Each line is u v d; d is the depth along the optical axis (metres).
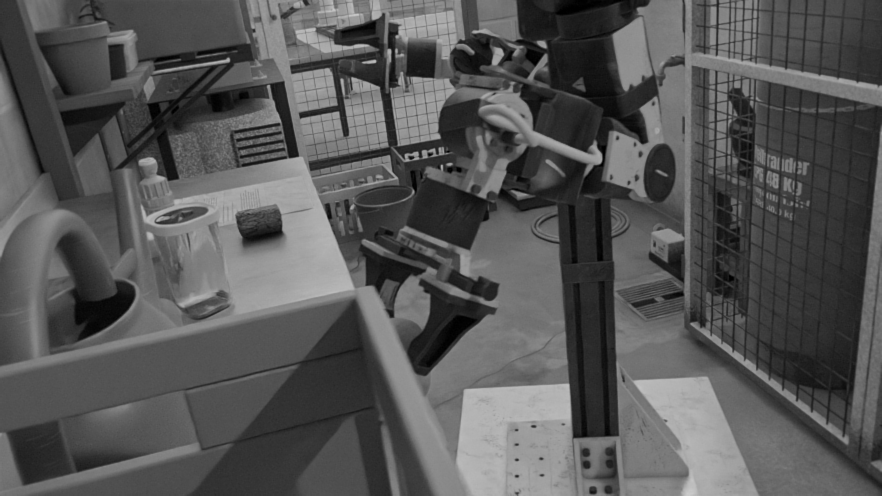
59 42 1.502
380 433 0.398
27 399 0.343
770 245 1.885
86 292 0.534
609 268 0.906
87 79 1.559
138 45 2.036
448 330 0.567
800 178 1.754
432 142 3.581
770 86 1.660
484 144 0.562
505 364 2.241
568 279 0.917
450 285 0.545
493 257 2.982
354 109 6.041
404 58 1.068
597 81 0.681
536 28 0.762
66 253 0.508
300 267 1.028
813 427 1.741
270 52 3.315
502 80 0.565
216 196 1.389
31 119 1.449
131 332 0.486
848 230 1.742
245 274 1.029
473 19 3.452
